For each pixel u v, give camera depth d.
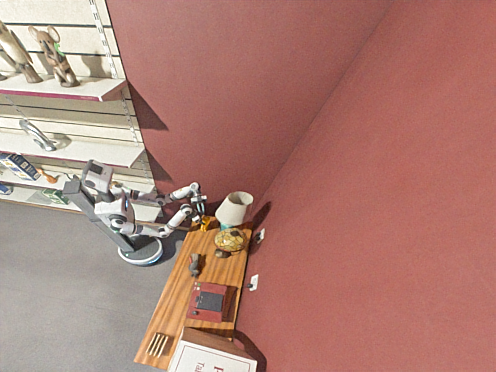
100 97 0.675
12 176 1.499
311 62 0.616
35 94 0.714
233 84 0.718
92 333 1.563
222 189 1.331
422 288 0.219
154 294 1.741
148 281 1.813
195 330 0.848
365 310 0.280
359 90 0.498
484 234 0.183
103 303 1.700
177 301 0.974
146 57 0.692
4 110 1.045
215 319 0.846
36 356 1.475
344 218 0.392
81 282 1.813
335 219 0.421
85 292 1.758
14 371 1.421
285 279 0.567
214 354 0.499
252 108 0.785
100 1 0.576
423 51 0.329
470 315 0.175
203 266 1.084
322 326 0.355
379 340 0.247
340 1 0.494
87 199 0.929
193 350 0.505
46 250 2.019
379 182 0.332
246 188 1.270
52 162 1.420
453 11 0.296
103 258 1.959
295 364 0.396
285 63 0.631
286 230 0.684
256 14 0.543
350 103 0.523
